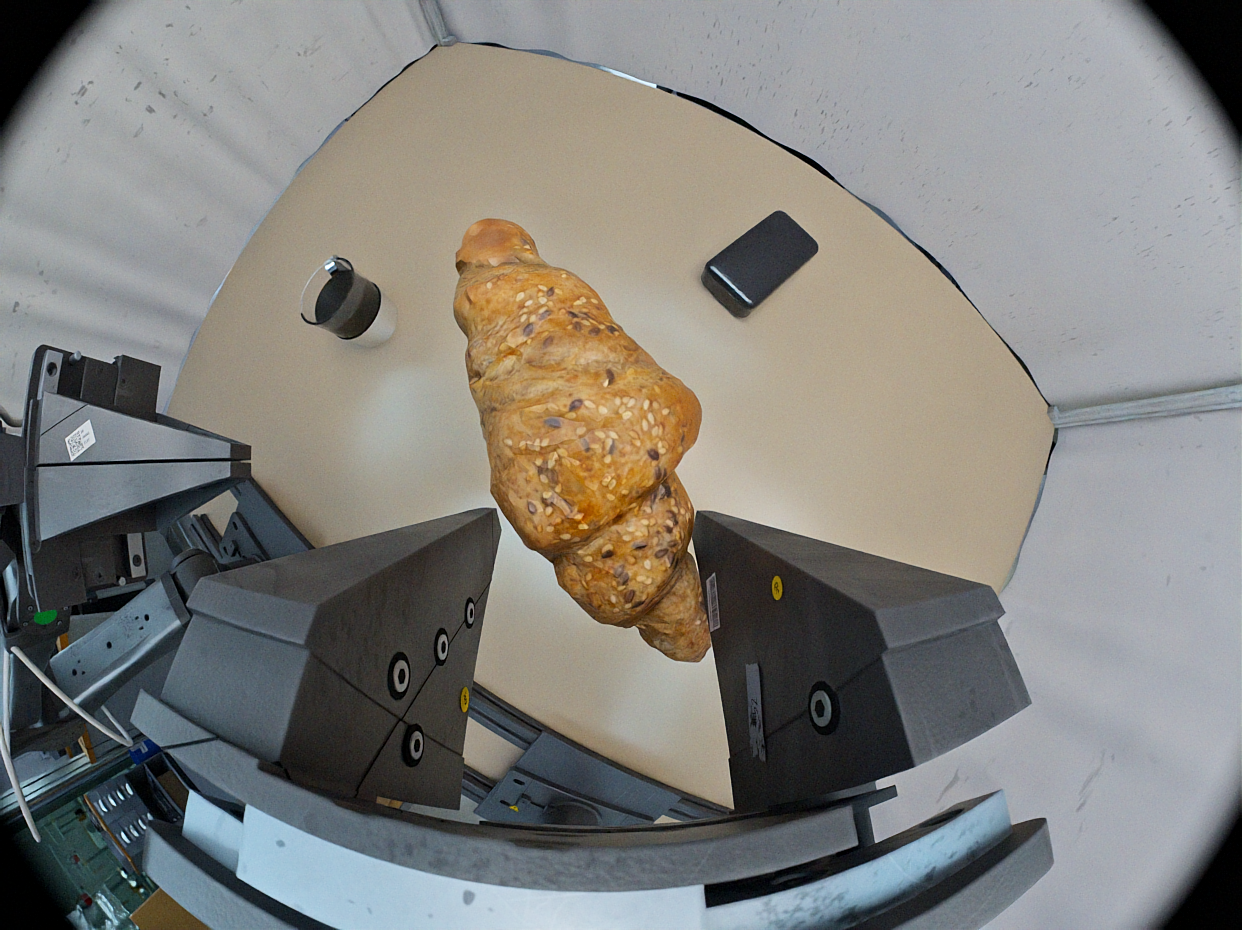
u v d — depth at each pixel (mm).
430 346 410
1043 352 361
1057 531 351
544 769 372
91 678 102
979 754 287
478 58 413
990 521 411
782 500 410
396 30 325
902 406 411
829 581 51
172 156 178
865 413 411
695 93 406
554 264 411
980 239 321
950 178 280
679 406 102
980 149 214
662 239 411
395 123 412
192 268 335
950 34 117
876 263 412
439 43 406
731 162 412
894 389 411
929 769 348
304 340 410
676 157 412
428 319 410
